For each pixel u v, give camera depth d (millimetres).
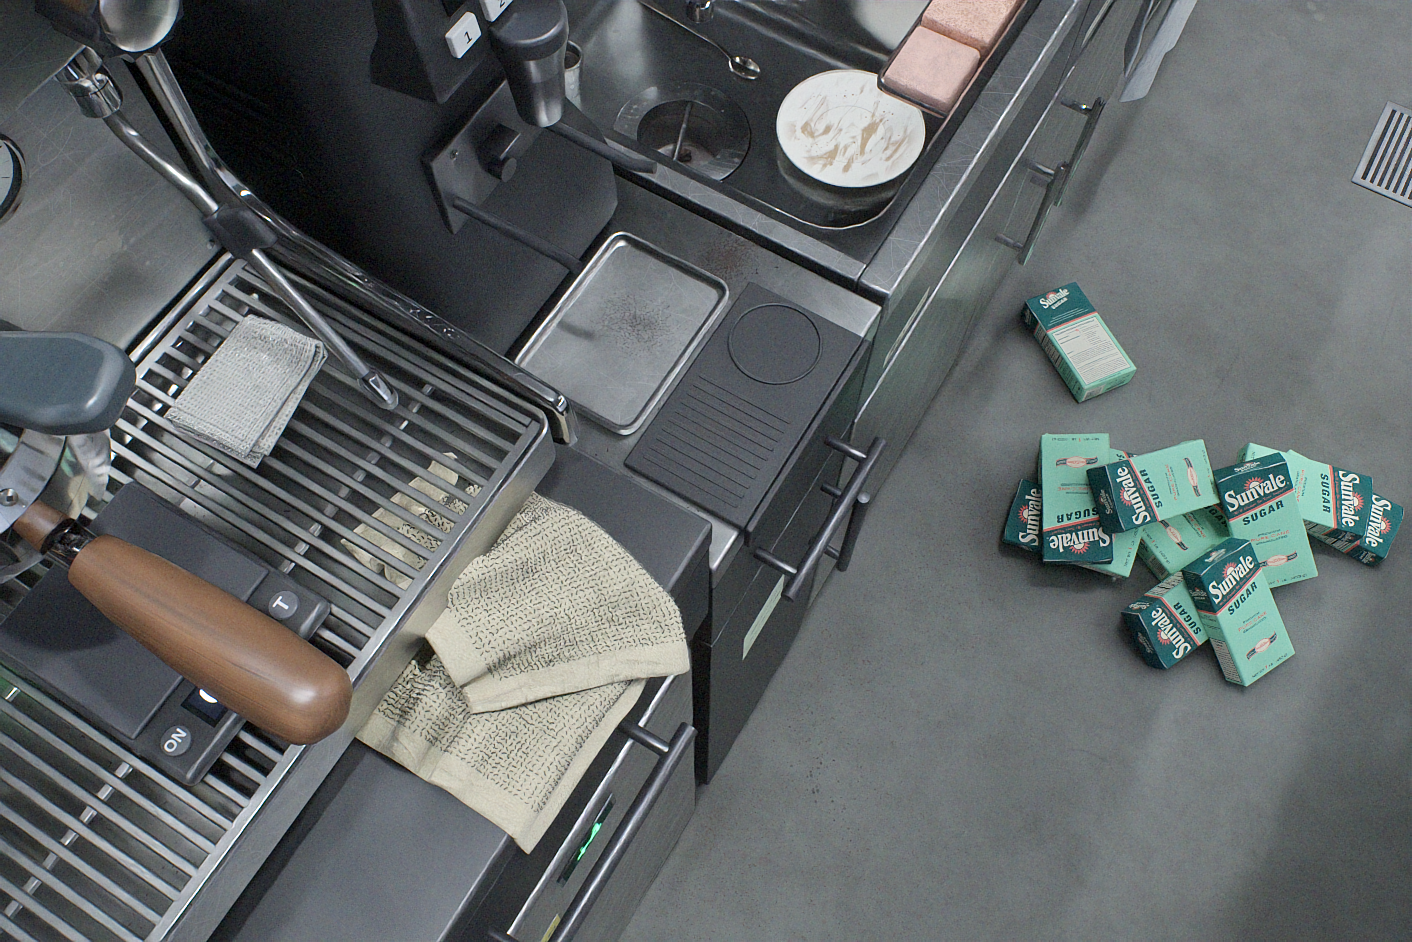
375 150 653
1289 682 1610
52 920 509
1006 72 945
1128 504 1552
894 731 1575
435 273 736
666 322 840
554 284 826
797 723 1578
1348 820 1534
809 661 1614
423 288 738
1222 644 1572
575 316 841
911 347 1131
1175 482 1583
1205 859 1511
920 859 1507
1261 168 1978
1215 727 1583
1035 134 1191
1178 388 1800
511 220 764
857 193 1175
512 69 611
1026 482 1662
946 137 917
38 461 388
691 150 1272
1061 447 1615
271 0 542
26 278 541
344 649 561
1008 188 1211
